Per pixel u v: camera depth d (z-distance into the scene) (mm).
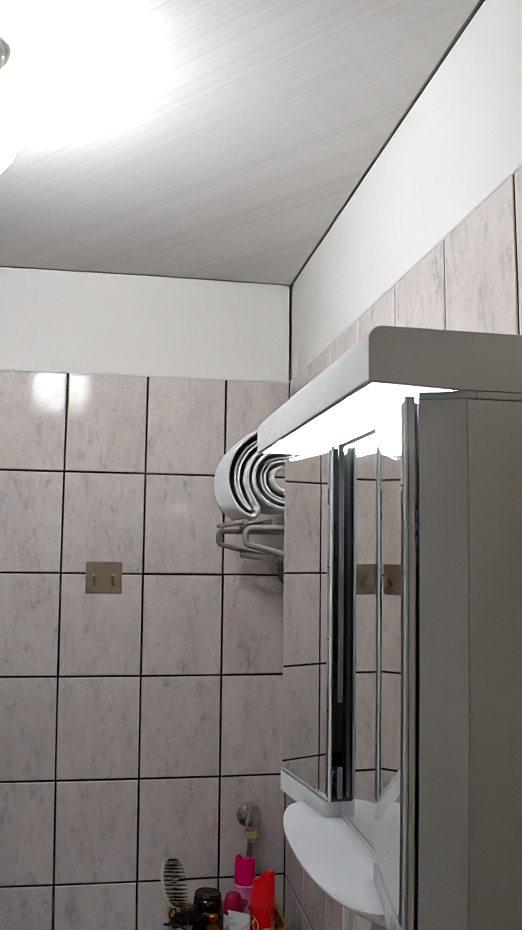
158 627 1985
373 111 1261
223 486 1615
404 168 1276
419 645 726
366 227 1477
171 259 1949
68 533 1968
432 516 734
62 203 1625
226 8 1013
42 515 1961
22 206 1639
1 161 1077
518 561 730
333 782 1142
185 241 1831
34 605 1937
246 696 2008
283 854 1987
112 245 1858
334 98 1225
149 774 1948
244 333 2102
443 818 705
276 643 2034
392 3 998
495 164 953
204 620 2007
